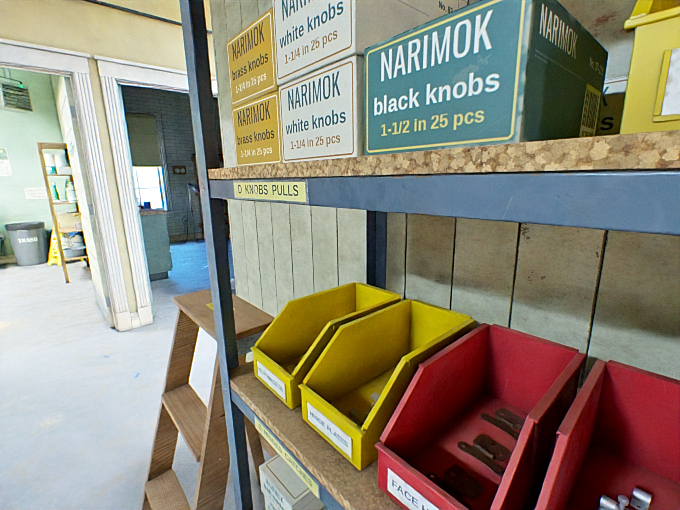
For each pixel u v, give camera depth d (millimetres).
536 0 197
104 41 2496
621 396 413
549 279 615
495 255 684
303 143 388
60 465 1505
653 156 145
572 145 166
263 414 522
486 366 546
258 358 595
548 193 177
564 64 241
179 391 1064
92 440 1650
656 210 147
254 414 548
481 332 516
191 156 7026
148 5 2641
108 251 2710
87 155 2534
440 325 602
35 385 2110
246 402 569
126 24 2567
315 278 1182
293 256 1268
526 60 201
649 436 399
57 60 2326
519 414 504
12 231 5034
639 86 170
